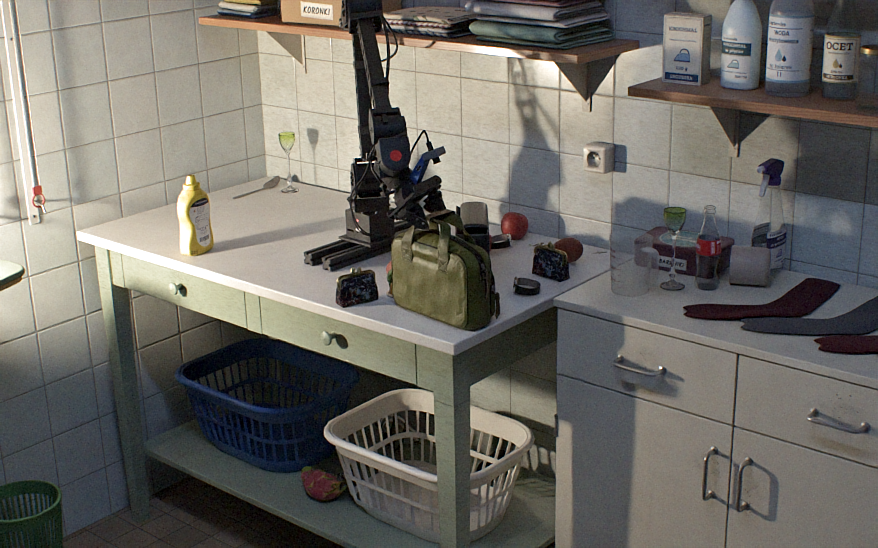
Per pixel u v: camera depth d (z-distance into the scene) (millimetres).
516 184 3101
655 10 2713
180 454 3378
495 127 3096
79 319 3298
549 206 3051
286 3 3144
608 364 2478
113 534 3406
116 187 3308
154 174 3397
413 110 3262
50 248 3185
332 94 3445
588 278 2751
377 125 2508
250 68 3590
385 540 2933
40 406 3254
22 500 3266
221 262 2923
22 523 2972
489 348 2584
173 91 3392
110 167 3281
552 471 3279
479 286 2435
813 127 2543
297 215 3280
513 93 3031
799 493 2265
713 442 2361
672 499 2462
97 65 3187
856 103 2345
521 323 2658
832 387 2163
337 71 3408
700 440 2380
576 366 2534
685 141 2751
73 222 3224
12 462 3219
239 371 3552
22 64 3020
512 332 2638
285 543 3343
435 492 3140
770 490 2304
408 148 2444
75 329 3294
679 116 2744
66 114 3144
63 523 3385
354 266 2870
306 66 3483
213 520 3467
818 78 2508
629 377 2452
